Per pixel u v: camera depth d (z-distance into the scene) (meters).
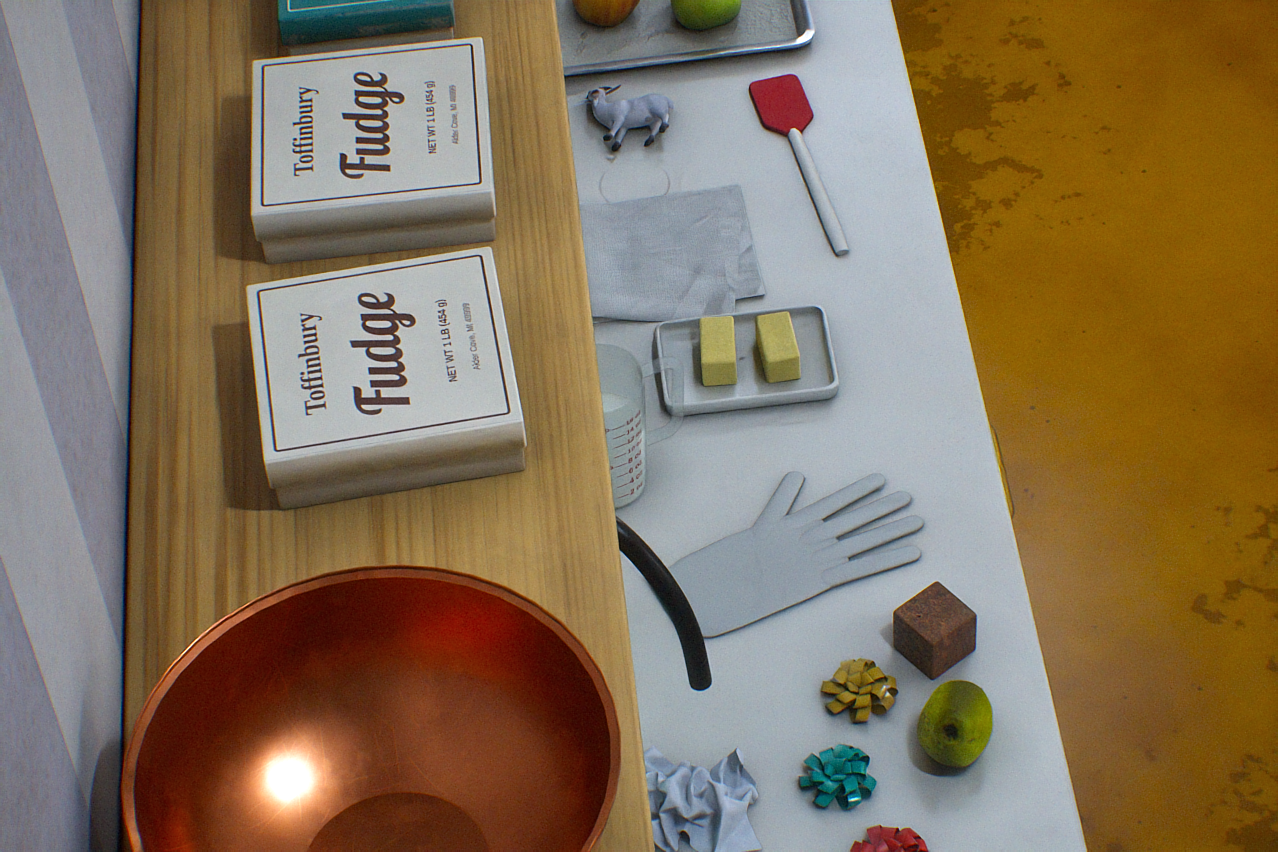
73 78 1.700
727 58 3.138
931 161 4.321
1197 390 4.002
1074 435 3.962
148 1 2.005
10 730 1.322
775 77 3.105
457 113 1.848
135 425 1.752
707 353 2.810
